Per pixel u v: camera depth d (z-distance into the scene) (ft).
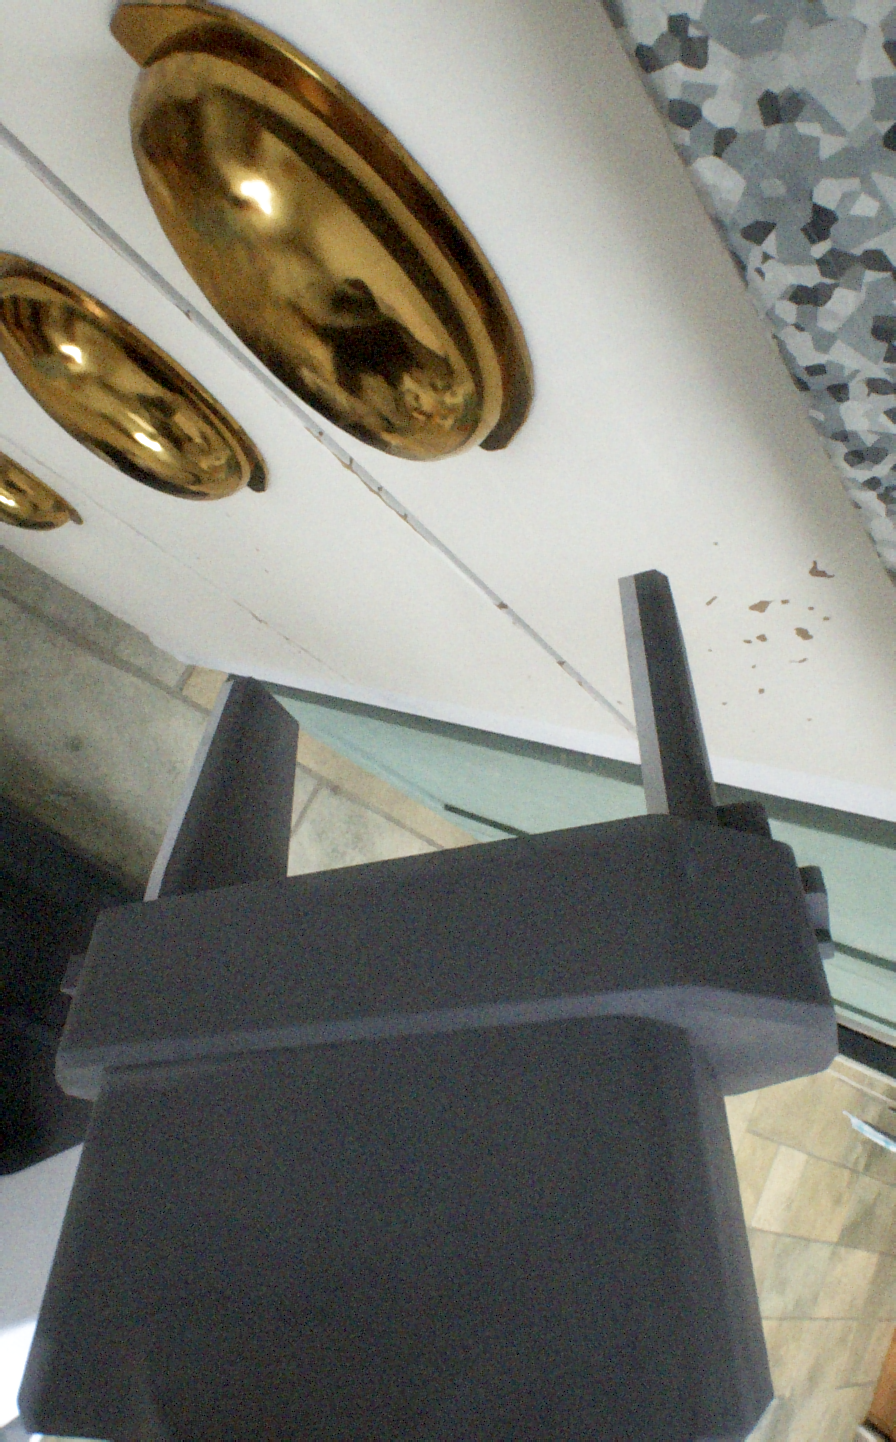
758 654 0.754
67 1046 0.373
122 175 0.548
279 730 0.583
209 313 0.657
